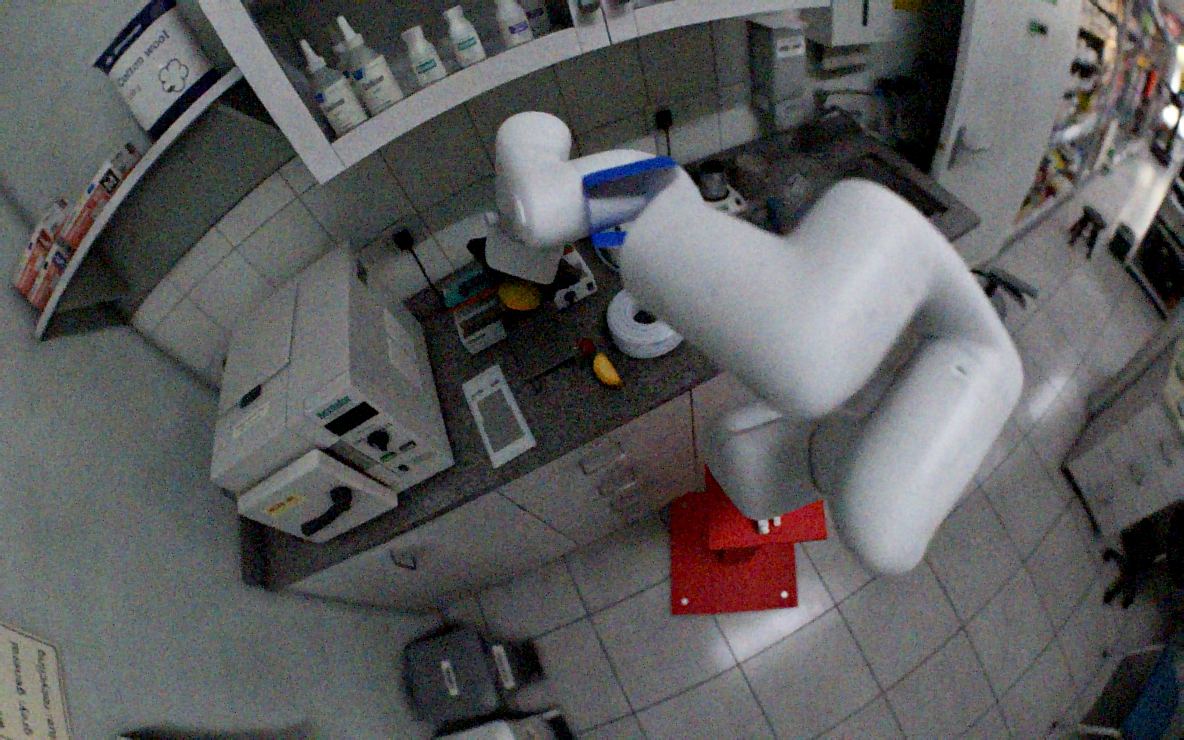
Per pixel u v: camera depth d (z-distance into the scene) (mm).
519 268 557
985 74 647
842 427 345
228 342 864
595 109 859
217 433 619
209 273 712
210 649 552
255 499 601
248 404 627
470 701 1025
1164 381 543
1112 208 1618
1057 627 868
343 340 628
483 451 864
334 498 662
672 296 243
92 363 501
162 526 586
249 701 564
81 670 218
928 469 190
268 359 656
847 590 1285
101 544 401
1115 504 817
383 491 771
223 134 529
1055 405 1293
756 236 218
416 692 1063
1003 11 461
